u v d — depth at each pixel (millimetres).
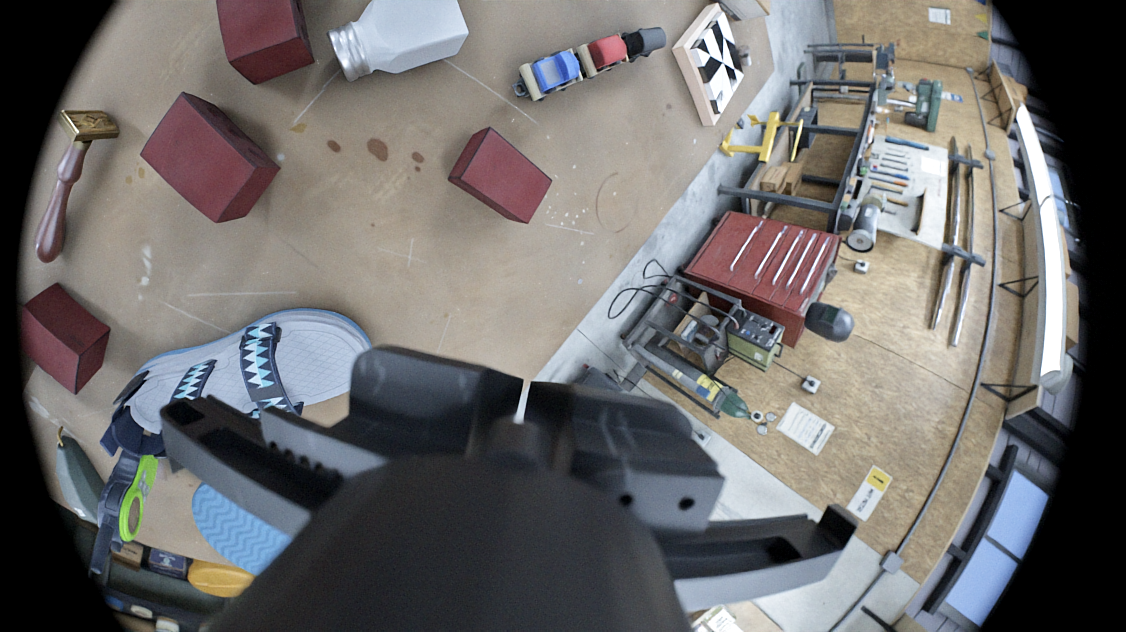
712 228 2075
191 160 91
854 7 1641
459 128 220
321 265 203
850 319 1174
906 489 790
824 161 1997
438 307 283
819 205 1333
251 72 103
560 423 61
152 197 99
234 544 161
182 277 134
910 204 1207
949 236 1052
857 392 1207
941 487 650
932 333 1001
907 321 1141
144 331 119
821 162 2014
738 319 1427
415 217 233
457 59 191
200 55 82
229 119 118
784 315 1361
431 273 264
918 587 466
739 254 1614
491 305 319
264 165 130
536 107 248
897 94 1627
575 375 1827
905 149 1322
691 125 377
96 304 80
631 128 320
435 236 251
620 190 354
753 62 400
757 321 1350
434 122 207
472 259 282
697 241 2015
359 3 131
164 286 125
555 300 372
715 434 1625
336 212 194
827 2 1868
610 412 53
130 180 82
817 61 2176
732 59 324
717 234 1834
